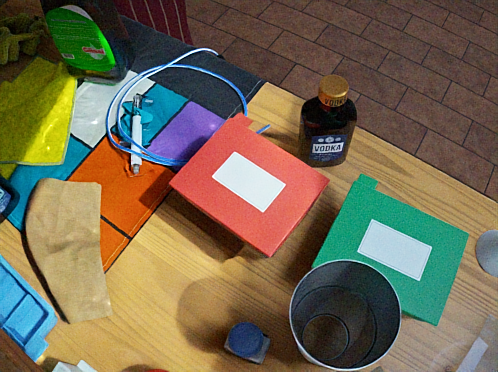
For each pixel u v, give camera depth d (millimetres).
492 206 525
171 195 550
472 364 437
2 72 671
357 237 441
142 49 671
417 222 446
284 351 458
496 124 1631
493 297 471
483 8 1963
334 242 440
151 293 493
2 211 525
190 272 503
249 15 1954
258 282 495
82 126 606
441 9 1954
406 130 1628
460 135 1611
